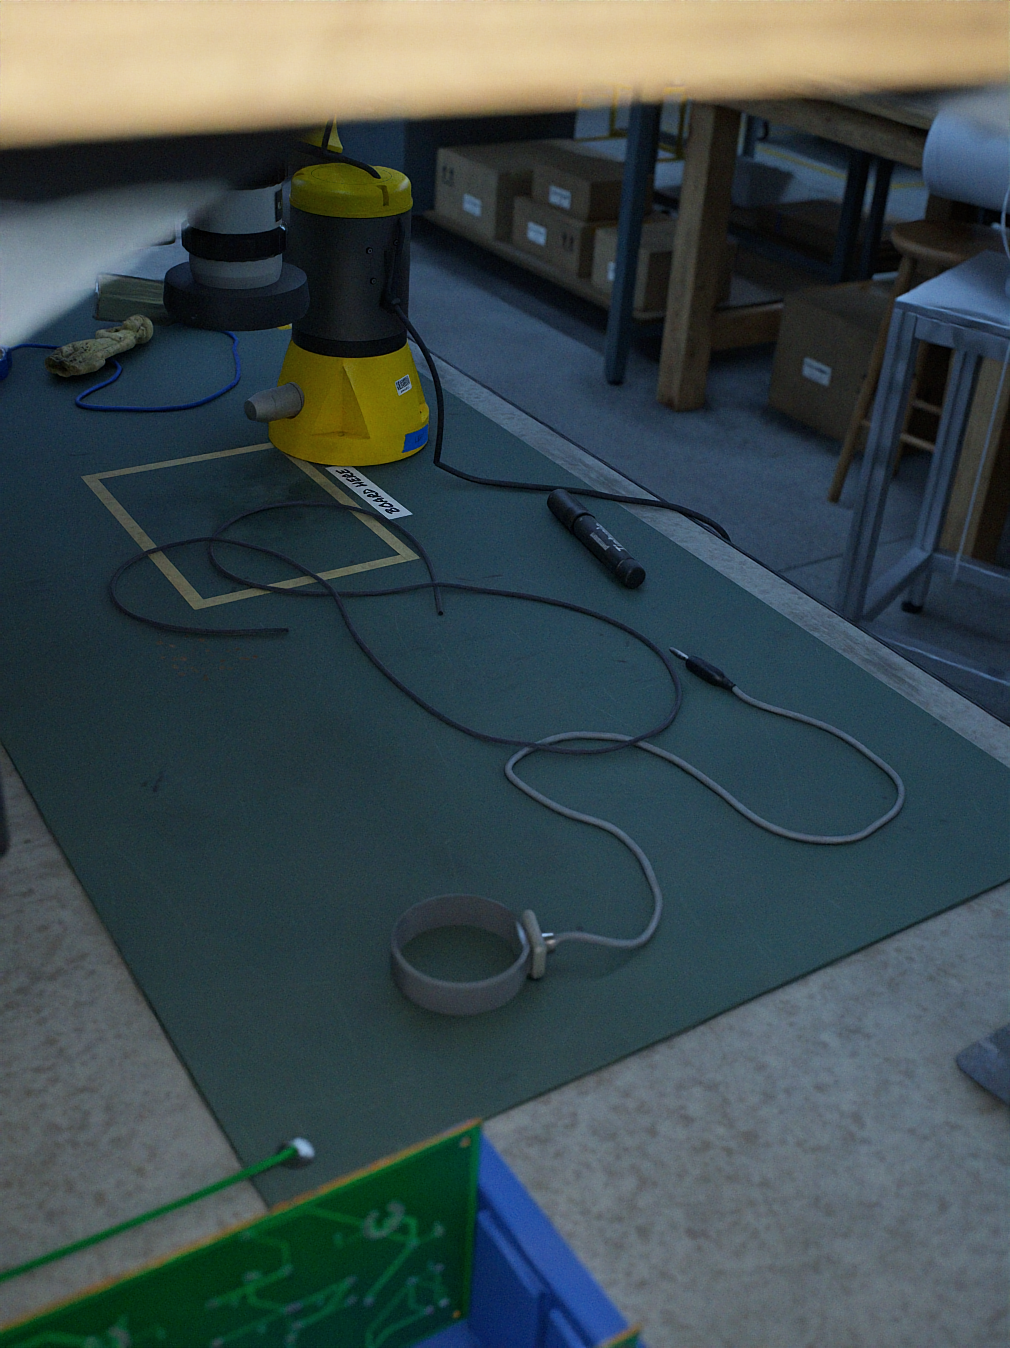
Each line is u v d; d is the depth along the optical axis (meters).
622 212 3.643
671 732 0.838
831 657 0.922
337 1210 0.435
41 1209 0.539
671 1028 0.638
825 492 3.362
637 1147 0.584
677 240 3.561
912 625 2.845
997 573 2.750
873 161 6.576
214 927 0.674
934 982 0.677
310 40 0.135
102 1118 0.578
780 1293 0.529
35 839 0.724
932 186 2.322
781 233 4.639
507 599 0.959
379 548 1.010
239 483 1.086
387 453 1.126
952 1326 0.521
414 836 0.741
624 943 0.672
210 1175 0.558
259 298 0.916
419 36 0.141
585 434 3.564
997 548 3.050
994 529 3.011
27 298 0.209
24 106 0.124
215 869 0.709
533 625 0.932
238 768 0.781
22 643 0.875
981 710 0.885
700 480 3.373
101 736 0.798
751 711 0.862
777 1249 0.546
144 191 0.211
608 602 0.965
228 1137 0.571
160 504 1.047
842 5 0.167
